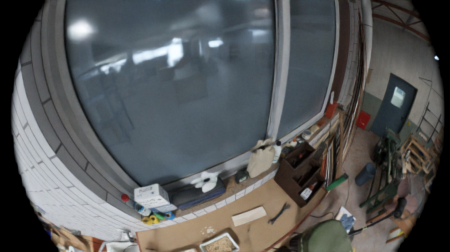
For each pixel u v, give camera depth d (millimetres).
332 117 1084
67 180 108
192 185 597
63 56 92
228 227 507
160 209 422
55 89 90
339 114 1255
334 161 1467
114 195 285
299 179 618
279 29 398
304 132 863
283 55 444
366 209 717
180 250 357
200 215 572
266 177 712
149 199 353
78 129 191
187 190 495
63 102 129
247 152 708
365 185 1101
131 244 394
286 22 370
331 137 1437
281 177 675
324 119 1067
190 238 435
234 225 517
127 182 390
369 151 1698
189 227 497
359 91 1155
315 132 917
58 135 105
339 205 1069
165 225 472
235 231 483
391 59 977
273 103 609
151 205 377
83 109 204
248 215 557
